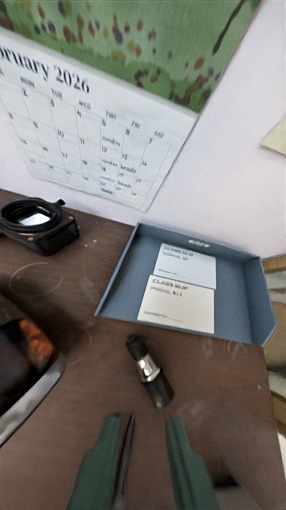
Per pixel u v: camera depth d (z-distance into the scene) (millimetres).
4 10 111
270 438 209
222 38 105
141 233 339
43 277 246
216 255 374
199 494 57
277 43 105
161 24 104
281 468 195
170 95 137
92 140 188
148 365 197
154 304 263
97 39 115
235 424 207
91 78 136
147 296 268
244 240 340
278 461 198
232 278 346
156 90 135
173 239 338
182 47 111
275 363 626
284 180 194
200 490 59
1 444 85
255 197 227
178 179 222
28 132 194
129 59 121
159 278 294
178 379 218
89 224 329
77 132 183
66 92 149
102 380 196
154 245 339
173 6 97
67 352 202
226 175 202
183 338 251
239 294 326
